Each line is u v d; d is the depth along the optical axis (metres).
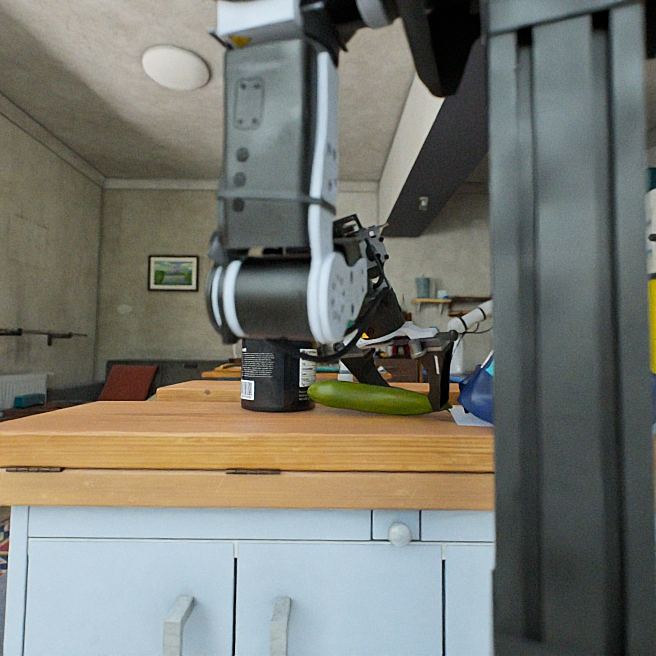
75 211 3.964
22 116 3.186
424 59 0.255
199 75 2.638
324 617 0.422
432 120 2.229
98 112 3.163
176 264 4.374
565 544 0.183
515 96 0.200
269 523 0.427
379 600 0.423
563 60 0.194
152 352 4.340
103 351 4.339
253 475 0.403
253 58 0.259
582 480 0.182
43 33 2.376
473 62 1.756
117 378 3.922
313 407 0.577
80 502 0.401
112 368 4.040
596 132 0.195
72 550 0.425
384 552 0.426
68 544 0.425
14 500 0.401
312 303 0.263
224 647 0.420
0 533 2.152
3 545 2.021
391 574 0.425
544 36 0.197
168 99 2.988
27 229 3.329
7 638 0.420
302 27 0.254
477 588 0.424
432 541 0.429
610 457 0.186
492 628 0.193
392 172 3.556
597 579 0.178
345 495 0.402
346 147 3.659
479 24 0.288
